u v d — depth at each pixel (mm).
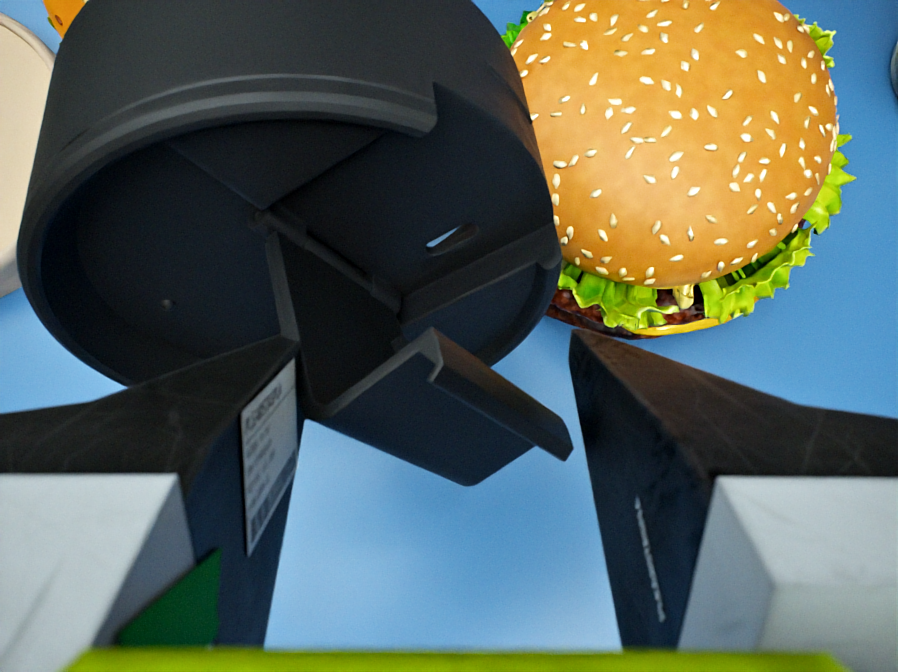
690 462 63
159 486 56
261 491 83
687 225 183
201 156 110
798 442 66
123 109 102
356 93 101
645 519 76
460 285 149
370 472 246
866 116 256
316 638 238
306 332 111
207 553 64
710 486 60
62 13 204
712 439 66
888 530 52
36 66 264
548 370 248
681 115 180
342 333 122
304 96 99
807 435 68
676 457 66
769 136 181
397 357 94
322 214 132
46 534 51
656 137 181
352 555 242
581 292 201
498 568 238
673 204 182
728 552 55
